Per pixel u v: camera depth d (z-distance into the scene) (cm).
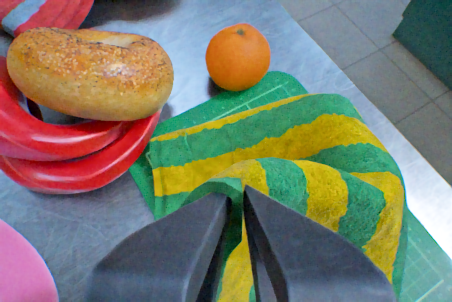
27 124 24.5
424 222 29.7
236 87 31.9
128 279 7.1
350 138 22.1
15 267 26.2
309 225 9.7
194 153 28.6
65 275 26.2
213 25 38.1
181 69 35.2
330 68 36.4
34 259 26.5
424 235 28.9
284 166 15.7
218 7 39.3
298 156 24.4
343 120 23.0
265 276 11.2
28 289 25.6
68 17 35.3
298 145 24.5
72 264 26.6
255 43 30.7
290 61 36.5
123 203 28.9
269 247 8.7
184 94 33.9
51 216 28.1
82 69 23.3
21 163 26.4
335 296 6.7
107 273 7.2
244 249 17.1
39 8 35.4
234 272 17.6
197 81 34.7
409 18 153.2
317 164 17.2
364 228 18.9
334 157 22.3
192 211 10.9
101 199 28.9
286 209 11.1
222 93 33.9
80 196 28.9
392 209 18.8
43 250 26.9
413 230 29.0
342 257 7.8
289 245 8.5
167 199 28.2
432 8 142.8
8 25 34.4
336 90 35.2
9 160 26.5
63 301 25.5
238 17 38.8
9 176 26.8
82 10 36.0
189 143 28.9
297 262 7.7
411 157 32.4
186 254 8.1
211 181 13.0
